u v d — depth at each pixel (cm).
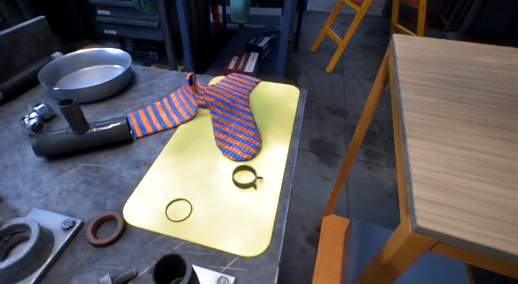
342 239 104.3
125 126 34.0
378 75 68.6
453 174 31.1
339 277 93.9
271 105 41.8
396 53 55.3
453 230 25.9
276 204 28.3
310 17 344.1
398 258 30.9
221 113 39.6
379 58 254.7
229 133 36.2
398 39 60.7
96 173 31.9
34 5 212.1
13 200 29.1
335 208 132.2
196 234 25.8
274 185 30.1
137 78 48.8
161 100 42.3
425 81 46.8
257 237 25.5
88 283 22.7
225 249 24.7
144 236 25.9
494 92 44.0
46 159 33.7
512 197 28.6
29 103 43.1
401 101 42.5
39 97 44.4
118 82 43.5
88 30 238.2
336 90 213.2
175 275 18.1
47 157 33.1
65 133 32.4
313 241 119.6
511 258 24.7
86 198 29.2
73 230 25.6
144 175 31.6
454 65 51.1
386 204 133.6
